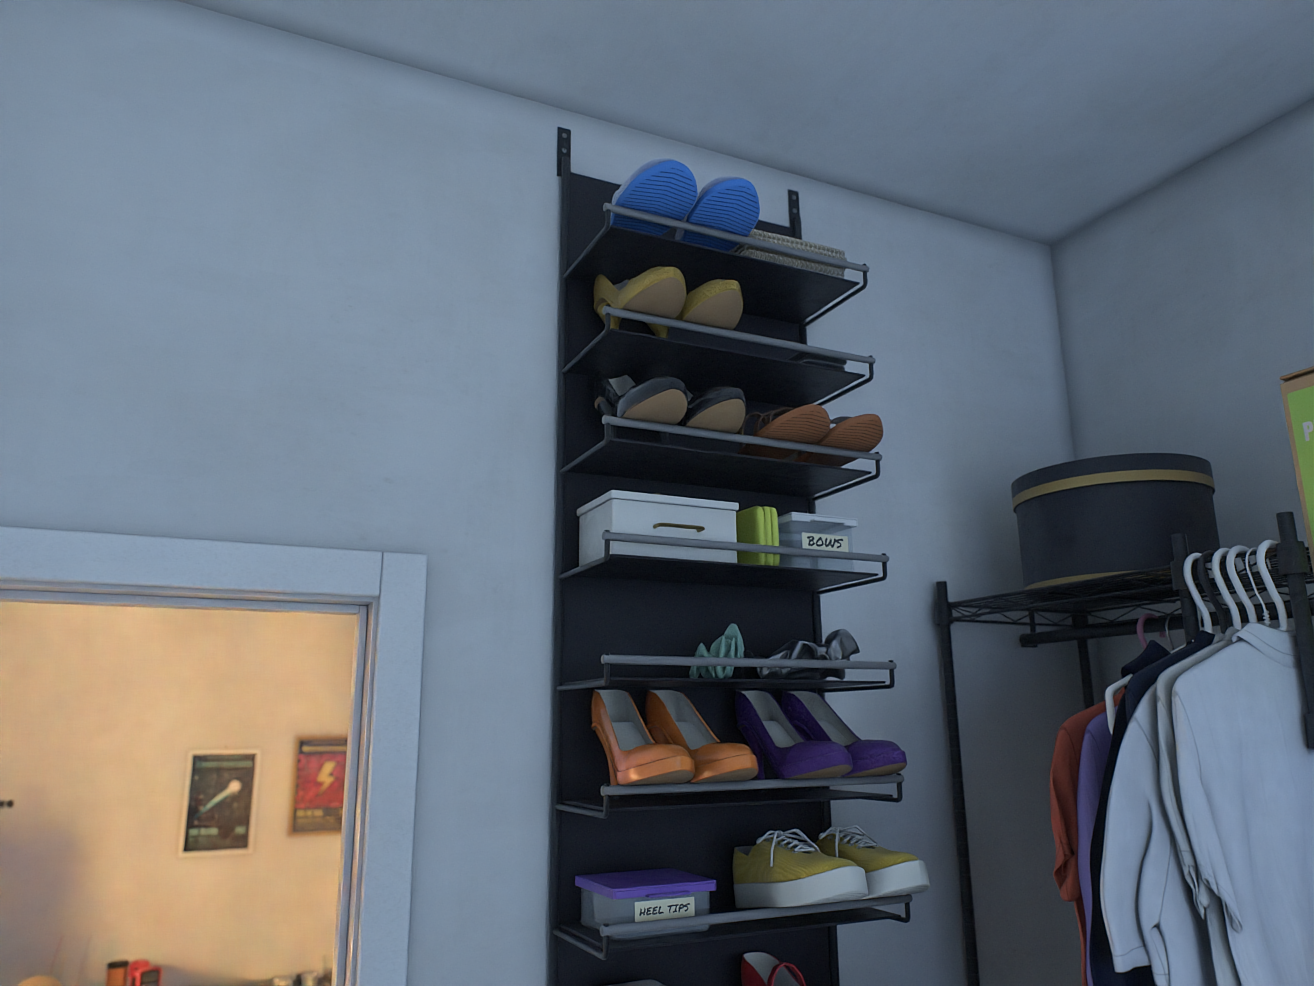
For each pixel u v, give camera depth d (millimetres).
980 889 1652
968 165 1808
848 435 1447
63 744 4246
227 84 1386
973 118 1668
